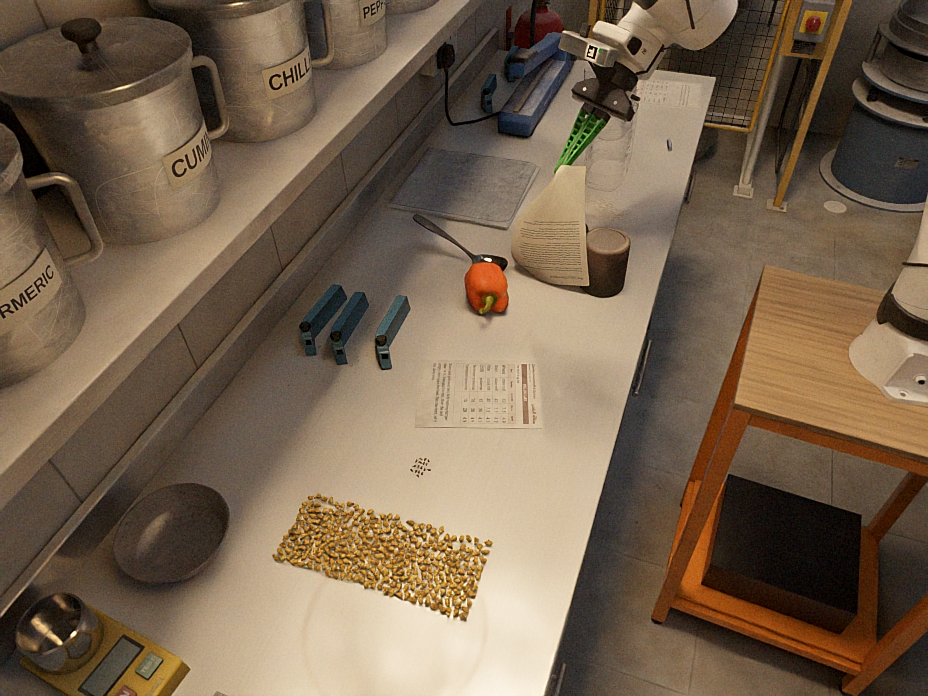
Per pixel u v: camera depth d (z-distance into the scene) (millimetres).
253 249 1127
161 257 659
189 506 943
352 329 1185
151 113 598
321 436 1036
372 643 820
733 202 2963
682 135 1625
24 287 519
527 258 1249
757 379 1152
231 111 777
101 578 886
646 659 1656
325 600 858
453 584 861
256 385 1110
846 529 1602
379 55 964
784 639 1547
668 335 2414
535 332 1179
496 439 1024
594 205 1435
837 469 2014
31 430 517
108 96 564
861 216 2870
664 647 1674
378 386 1102
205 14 693
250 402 1086
